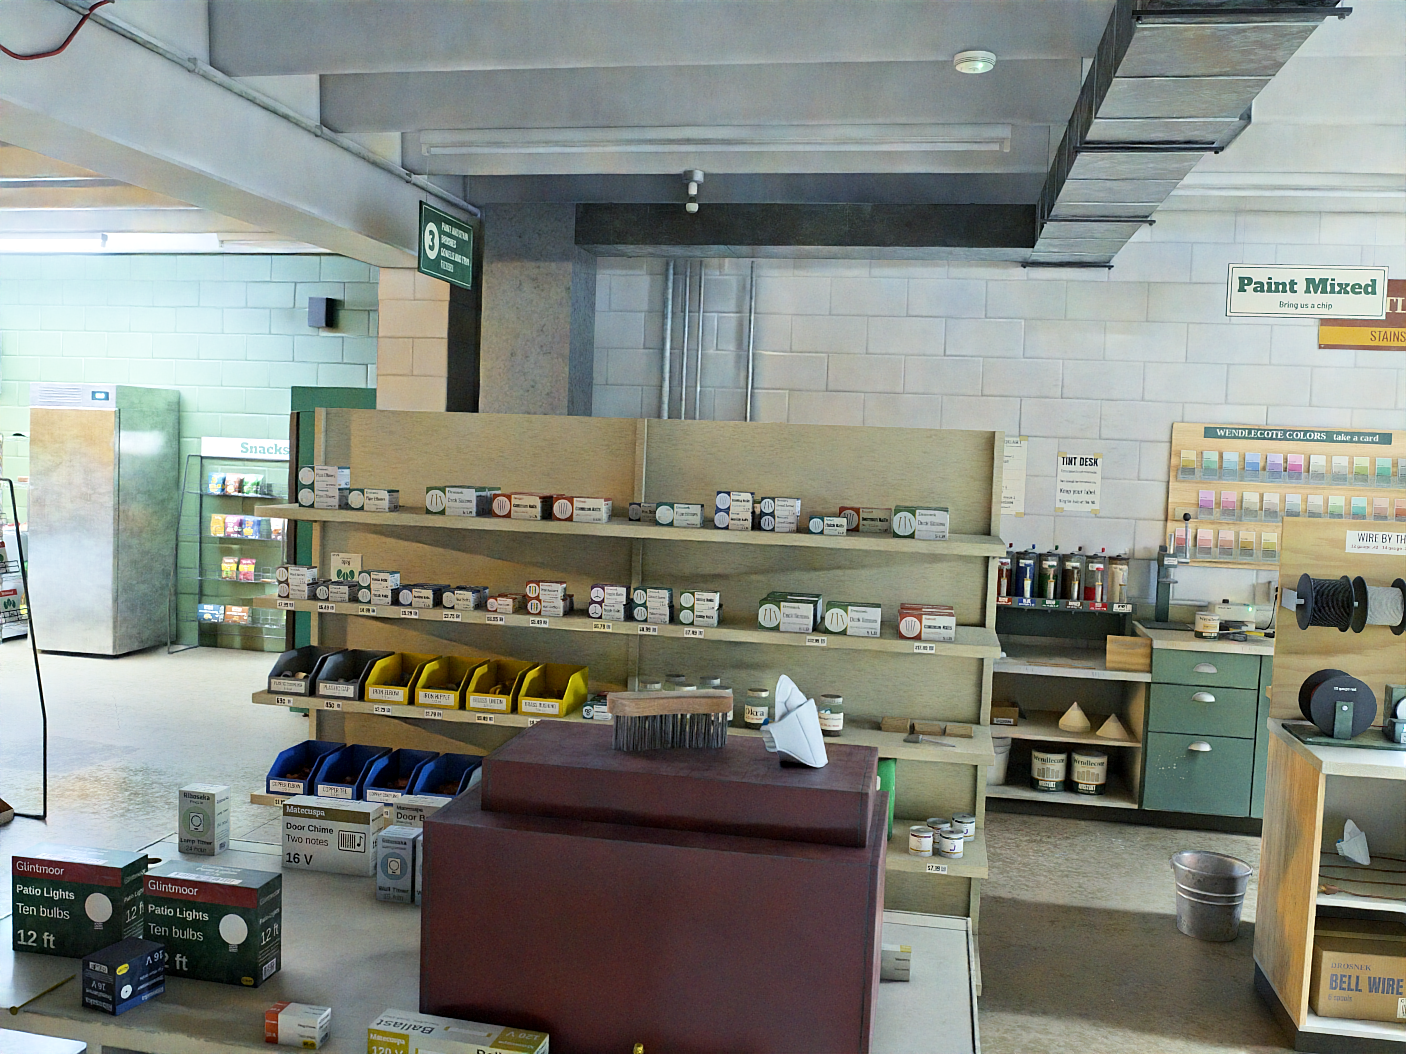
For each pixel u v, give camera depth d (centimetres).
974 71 400.3
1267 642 576.7
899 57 400.9
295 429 731.4
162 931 192.6
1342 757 349.5
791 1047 166.3
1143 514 636.9
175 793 575.9
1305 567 397.7
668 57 412.9
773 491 415.0
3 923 209.9
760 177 653.1
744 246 620.4
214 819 248.1
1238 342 623.9
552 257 634.4
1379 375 612.0
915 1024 187.0
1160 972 415.1
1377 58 443.2
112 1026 175.4
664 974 169.2
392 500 409.5
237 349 947.9
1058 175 475.4
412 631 442.2
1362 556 394.2
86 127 374.7
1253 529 625.4
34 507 900.0
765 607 379.7
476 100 509.8
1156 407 633.1
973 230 595.6
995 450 397.9
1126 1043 363.0
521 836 172.1
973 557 403.6
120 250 912.9
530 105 505.7
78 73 369.0
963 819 390.0
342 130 525.6
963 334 649.8
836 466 410.6
